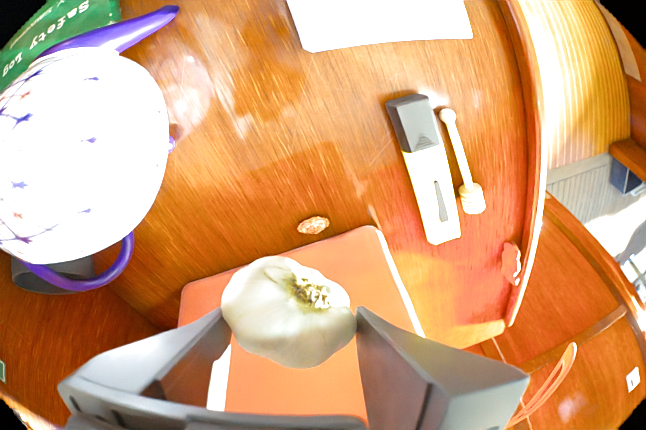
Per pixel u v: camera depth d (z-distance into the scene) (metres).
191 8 0.151
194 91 0.197
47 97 0.079
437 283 0.374
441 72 0.207
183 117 0.208
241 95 0.205
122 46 0.128
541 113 0.214
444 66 0.204
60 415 0.130
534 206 0.288
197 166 0.237
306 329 0.099
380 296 0.225
